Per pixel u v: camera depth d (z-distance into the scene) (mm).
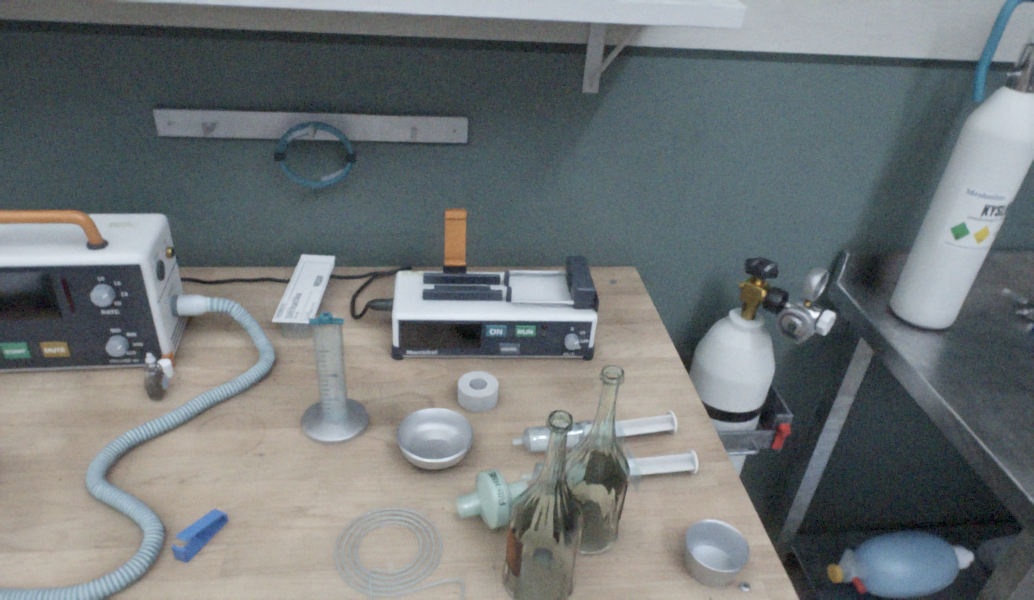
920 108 1190
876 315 1253
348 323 1091
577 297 1013
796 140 1195
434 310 1001
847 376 1384
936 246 1159
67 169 1077
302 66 1037
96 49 992
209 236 1164
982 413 1054
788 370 1480
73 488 802
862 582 1540
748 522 830
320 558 751
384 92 1071
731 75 1120
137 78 1019
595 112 1127
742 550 765
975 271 1168
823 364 1482
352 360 1019
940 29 1120
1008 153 1051
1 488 795
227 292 1135
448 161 1142
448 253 1070
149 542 730
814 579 1594
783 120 1172
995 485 976
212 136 1064
